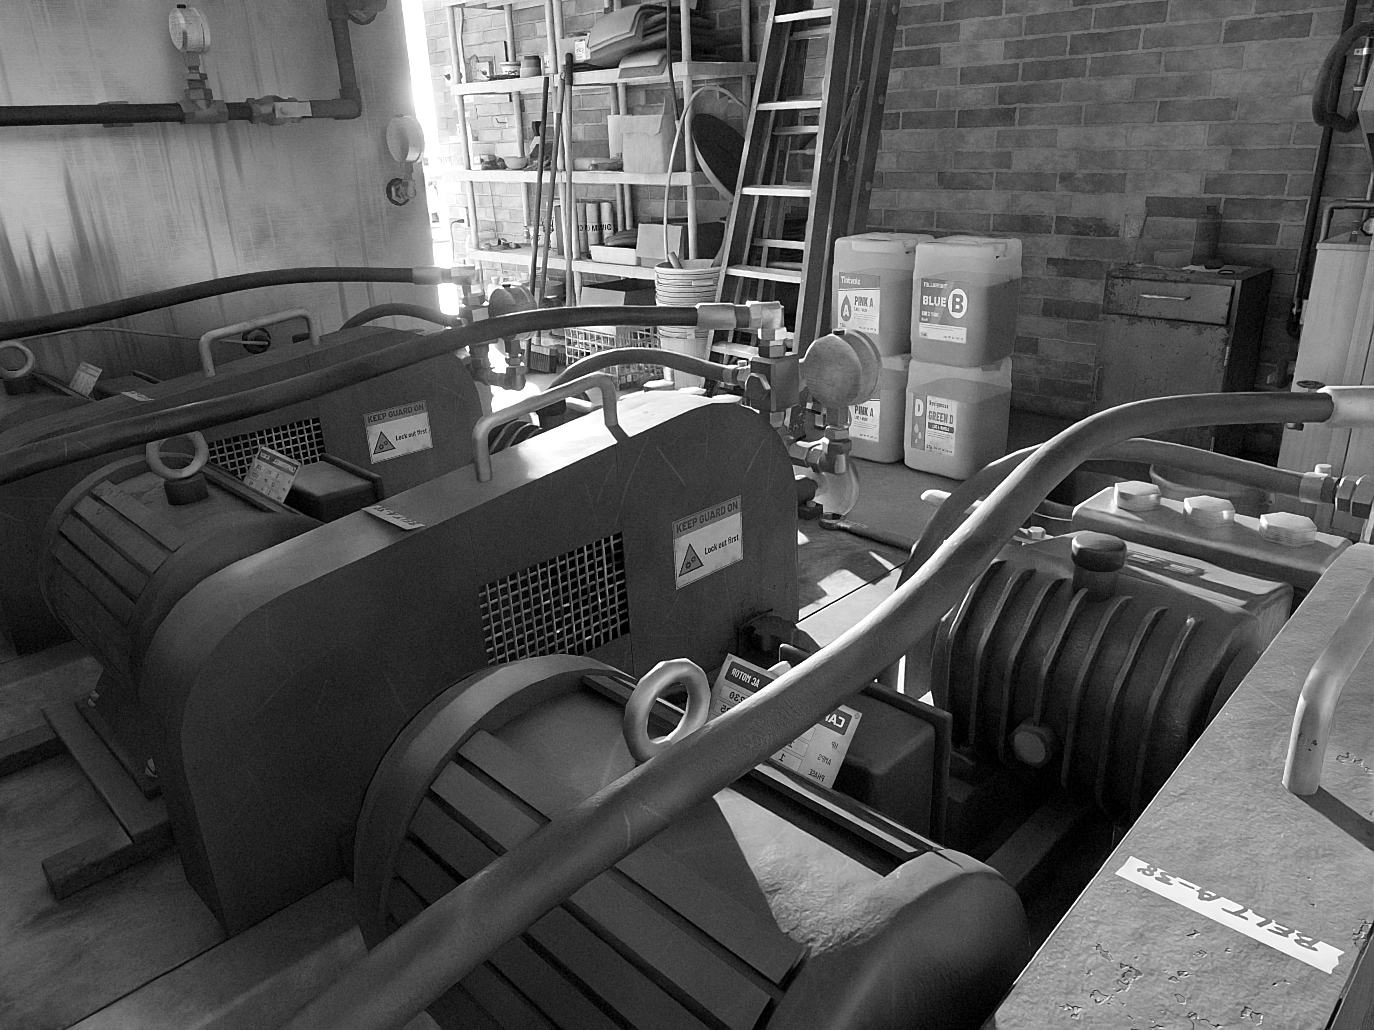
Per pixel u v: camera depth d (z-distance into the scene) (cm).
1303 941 27.4
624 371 485.7
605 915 32.1
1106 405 341.7
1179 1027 25.7
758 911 30.9
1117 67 338.7
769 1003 28.2
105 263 123.5
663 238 453.4
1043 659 52.2
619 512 69.2
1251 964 27.0
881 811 39.8
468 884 22.1
